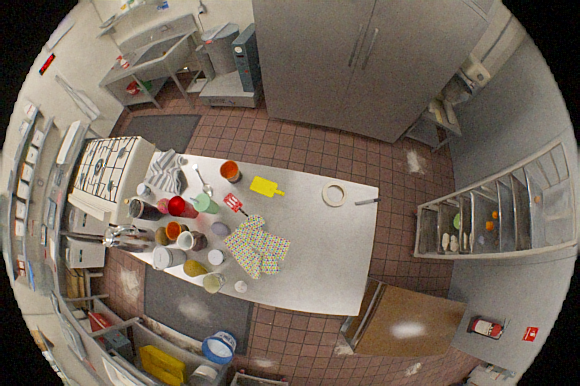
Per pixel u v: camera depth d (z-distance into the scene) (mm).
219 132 1885
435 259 1566
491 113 994
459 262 1449
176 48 1222
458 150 1711
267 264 693
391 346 986
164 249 589
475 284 1083
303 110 1587
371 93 1179
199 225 757
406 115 1270
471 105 1327
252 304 1480
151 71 1281
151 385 543
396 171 1794
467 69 688
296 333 1419
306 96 1396
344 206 782
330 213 775
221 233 705
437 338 962
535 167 458
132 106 2072
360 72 1016
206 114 1953
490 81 839
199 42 1496
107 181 815
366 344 1005
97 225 1322
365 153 1836
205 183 802
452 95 1026
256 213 773
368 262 726
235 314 1446
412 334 1000
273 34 835
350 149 1843
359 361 1317
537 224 305
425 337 980
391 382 1190
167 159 781
